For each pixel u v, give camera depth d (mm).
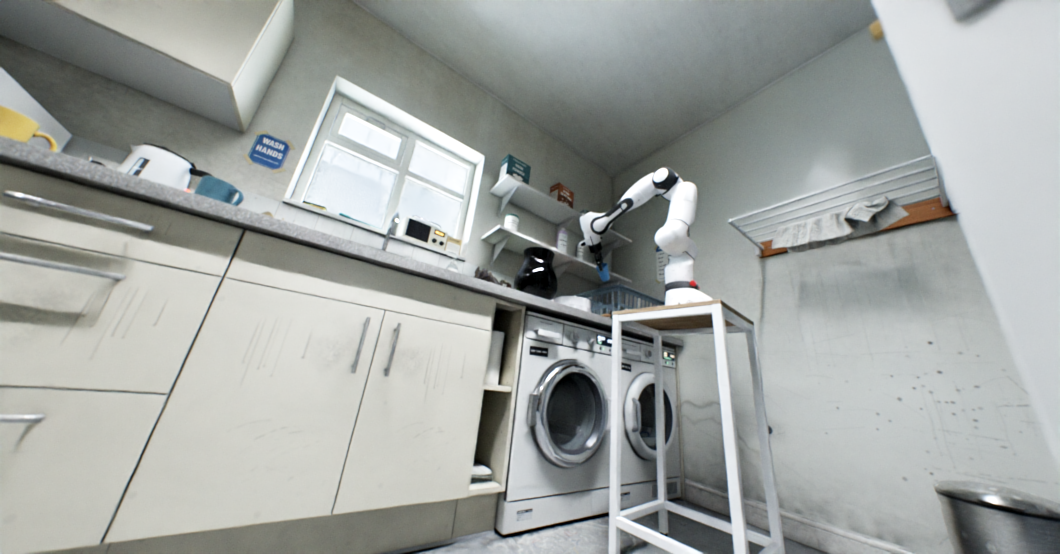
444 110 2004
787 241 1493
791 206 1718
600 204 2809
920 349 1221
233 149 1317
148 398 684
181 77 1103
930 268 1256
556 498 1262
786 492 1421
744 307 1771
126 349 680
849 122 1607
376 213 1768
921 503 1125
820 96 1749
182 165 993
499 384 1348
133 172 903
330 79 1616
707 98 2139
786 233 1506
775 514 1016
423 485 973
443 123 1978
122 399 663
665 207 2415
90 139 1086
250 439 766
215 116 1271
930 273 1253
